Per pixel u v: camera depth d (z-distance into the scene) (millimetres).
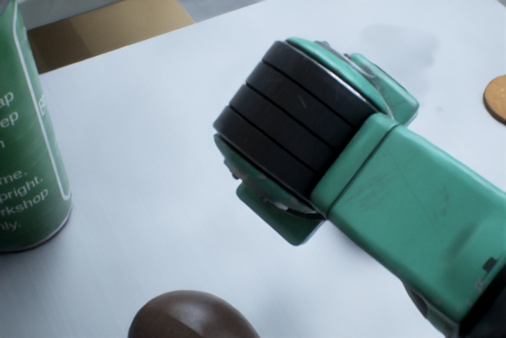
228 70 547
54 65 1115
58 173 435
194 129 511
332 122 209
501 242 179
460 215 185
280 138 209
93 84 537
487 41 568
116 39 1152
